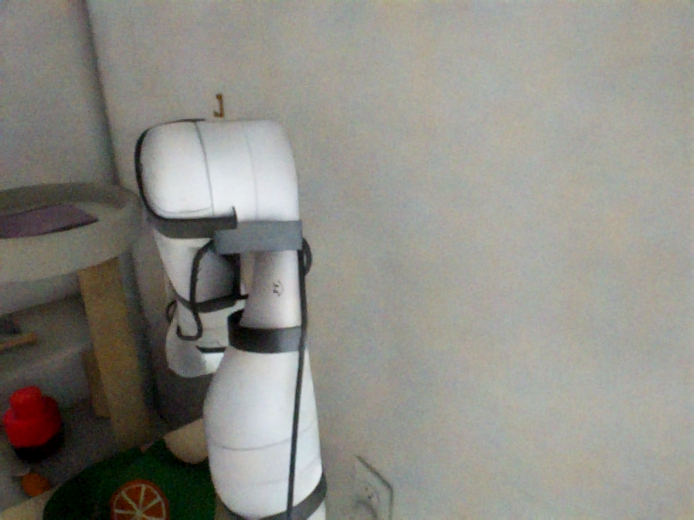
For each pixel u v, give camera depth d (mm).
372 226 563
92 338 1017
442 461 576
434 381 551
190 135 344
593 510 434
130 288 1418
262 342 377
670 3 299
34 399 1140
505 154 411
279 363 379
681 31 299
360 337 638
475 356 494
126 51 1012
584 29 340
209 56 752
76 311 1195
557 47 356
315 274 682
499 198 426
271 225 360
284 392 382
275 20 603
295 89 608
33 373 1325
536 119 382
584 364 405
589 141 356
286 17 585
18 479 1127
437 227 489
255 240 359
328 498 830
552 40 358
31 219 939
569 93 358
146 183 339
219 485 399
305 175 639
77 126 1203
